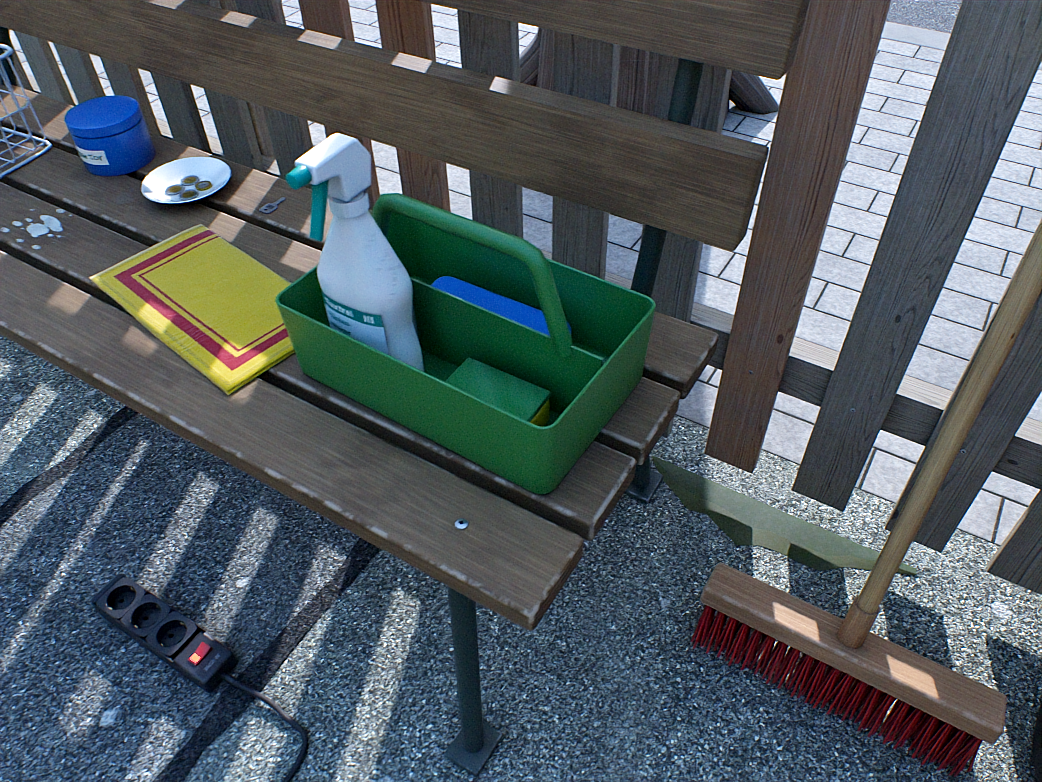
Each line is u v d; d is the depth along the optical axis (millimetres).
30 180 1144
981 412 959
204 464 1343
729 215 785
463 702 903
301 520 1259
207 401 825
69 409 1442
